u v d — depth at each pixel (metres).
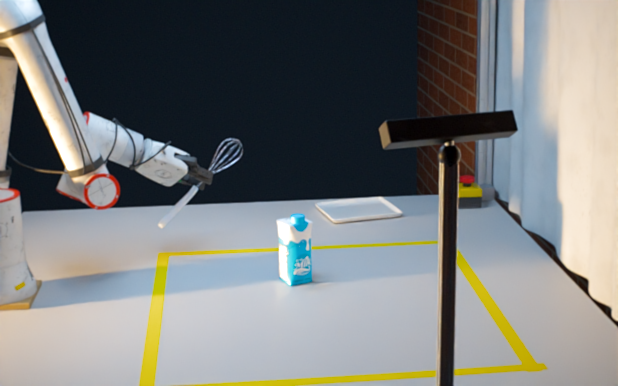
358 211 2.664
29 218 2.692
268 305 2.043
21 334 1.917
